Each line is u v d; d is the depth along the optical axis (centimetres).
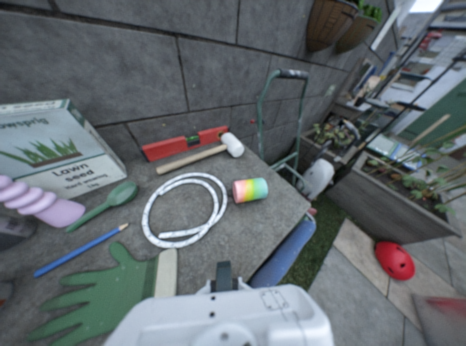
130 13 25.1
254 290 13.6
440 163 245.6
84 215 27.5
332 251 97.2
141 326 9.4
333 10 47.4
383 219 100.1
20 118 19.5
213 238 29.5
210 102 50.5
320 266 88.9
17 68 21.1
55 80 24.4
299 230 35.8
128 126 38.1
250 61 49.6
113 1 22.9
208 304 11.7
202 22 33.1
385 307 75.8
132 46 28.2
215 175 44.0
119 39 26.4
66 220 26.3
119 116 34.9
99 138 31.4
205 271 24.9
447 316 64.5
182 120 47.9
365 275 87.5
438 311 68.1
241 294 13.0
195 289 22.7
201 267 25.3
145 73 32.7
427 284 87.4
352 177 108.9
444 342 61.3
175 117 45.4
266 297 12.5
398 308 76.0
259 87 61.6
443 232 75.4
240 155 54.0
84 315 18.1
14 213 26.9
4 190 18.6
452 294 84.4
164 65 34.1
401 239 94.5
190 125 51.4
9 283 19.3
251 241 30.2
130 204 32.5
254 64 51.6
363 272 88.8
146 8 25.9
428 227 80.3
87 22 22.8
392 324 70.5
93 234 26.5
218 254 27.3
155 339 8.6
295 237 34.1
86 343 16.9
